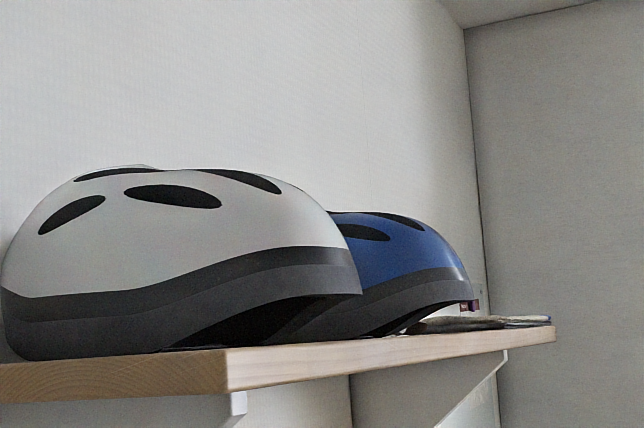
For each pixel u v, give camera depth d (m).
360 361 0.604
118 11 0.872
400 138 1.607
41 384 0.492
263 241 0.569
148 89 0.902
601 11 1.990
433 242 0.861
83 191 0.609
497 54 2.079
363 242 0.836
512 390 1.987
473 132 2.083
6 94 0.719
